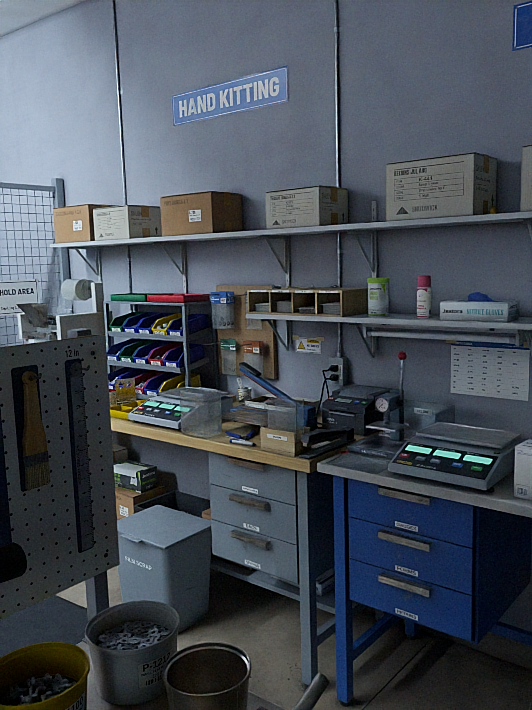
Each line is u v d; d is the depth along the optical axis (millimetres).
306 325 3043
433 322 2383
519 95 2335
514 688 2466
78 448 1138
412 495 2078
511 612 2598
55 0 3712
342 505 2276
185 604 2896
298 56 2887
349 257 2853
